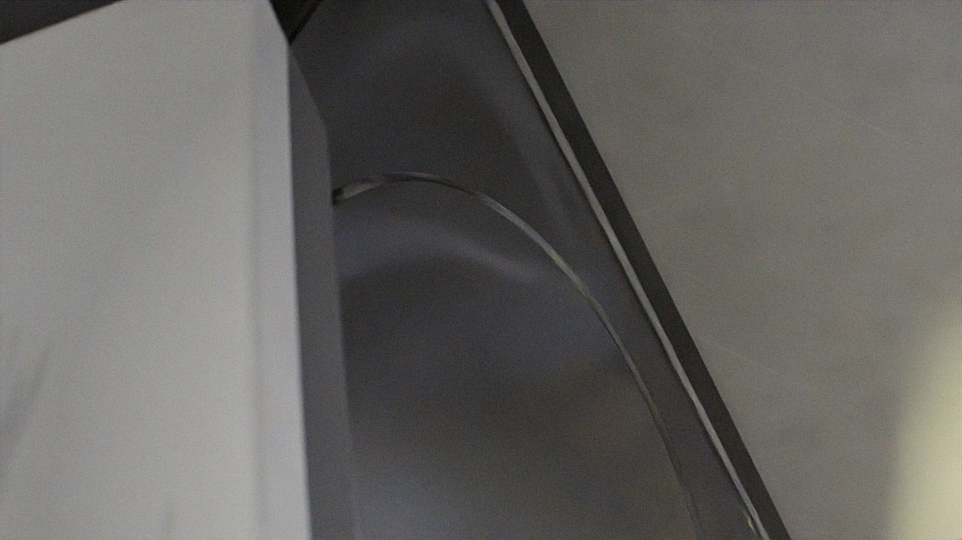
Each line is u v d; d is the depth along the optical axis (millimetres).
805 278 135
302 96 70
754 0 121
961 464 143
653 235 134
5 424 52
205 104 62
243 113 61
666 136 129
